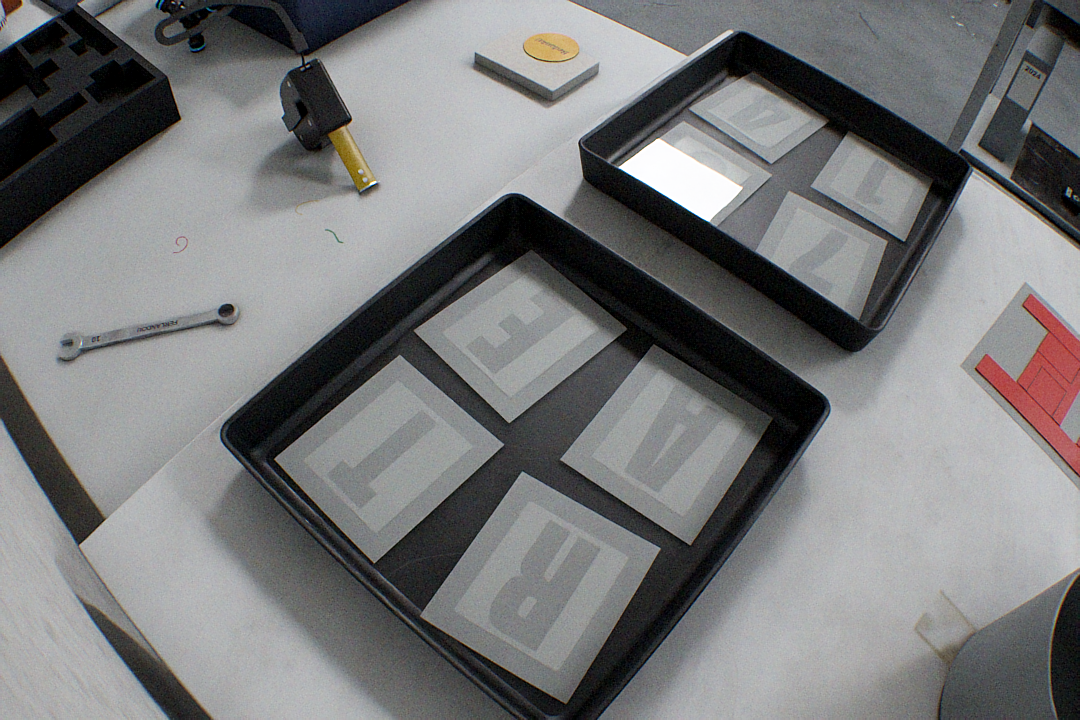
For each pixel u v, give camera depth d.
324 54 0.647
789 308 0.397
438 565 0.315
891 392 0.378
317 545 0.319
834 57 2.096
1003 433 0.366
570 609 0.305
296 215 0.532
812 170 0.465
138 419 0.434
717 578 0.320
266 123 0.590
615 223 0.431
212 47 0.657
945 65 2.167
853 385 0.379
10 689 0.155
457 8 0.696
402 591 0.308
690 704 0.289
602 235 0.425
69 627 0.259
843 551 0.328
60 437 0.422
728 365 0.368
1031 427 0.369
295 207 0.536
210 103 0.606
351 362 0.364
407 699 0.285
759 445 0.354
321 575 0.312
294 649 0.293
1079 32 2.592
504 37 0.648
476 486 0.336
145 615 0.293
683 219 0.405
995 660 0.250
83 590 0.334
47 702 0.173
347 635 0.298
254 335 0.473
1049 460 0.358
